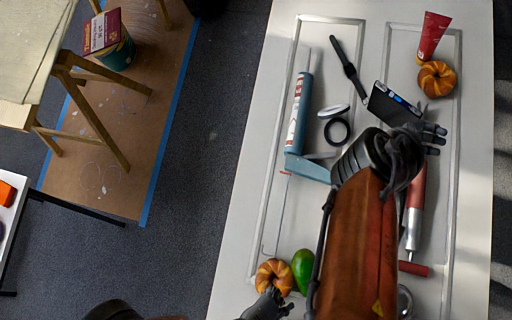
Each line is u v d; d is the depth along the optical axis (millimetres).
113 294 1822
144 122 2087
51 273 1933
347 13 1131
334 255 284
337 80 1071
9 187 1206
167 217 1884
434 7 1075
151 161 2001
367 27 1102
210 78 2079
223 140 1945
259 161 1047
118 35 2010
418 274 851
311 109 1061
